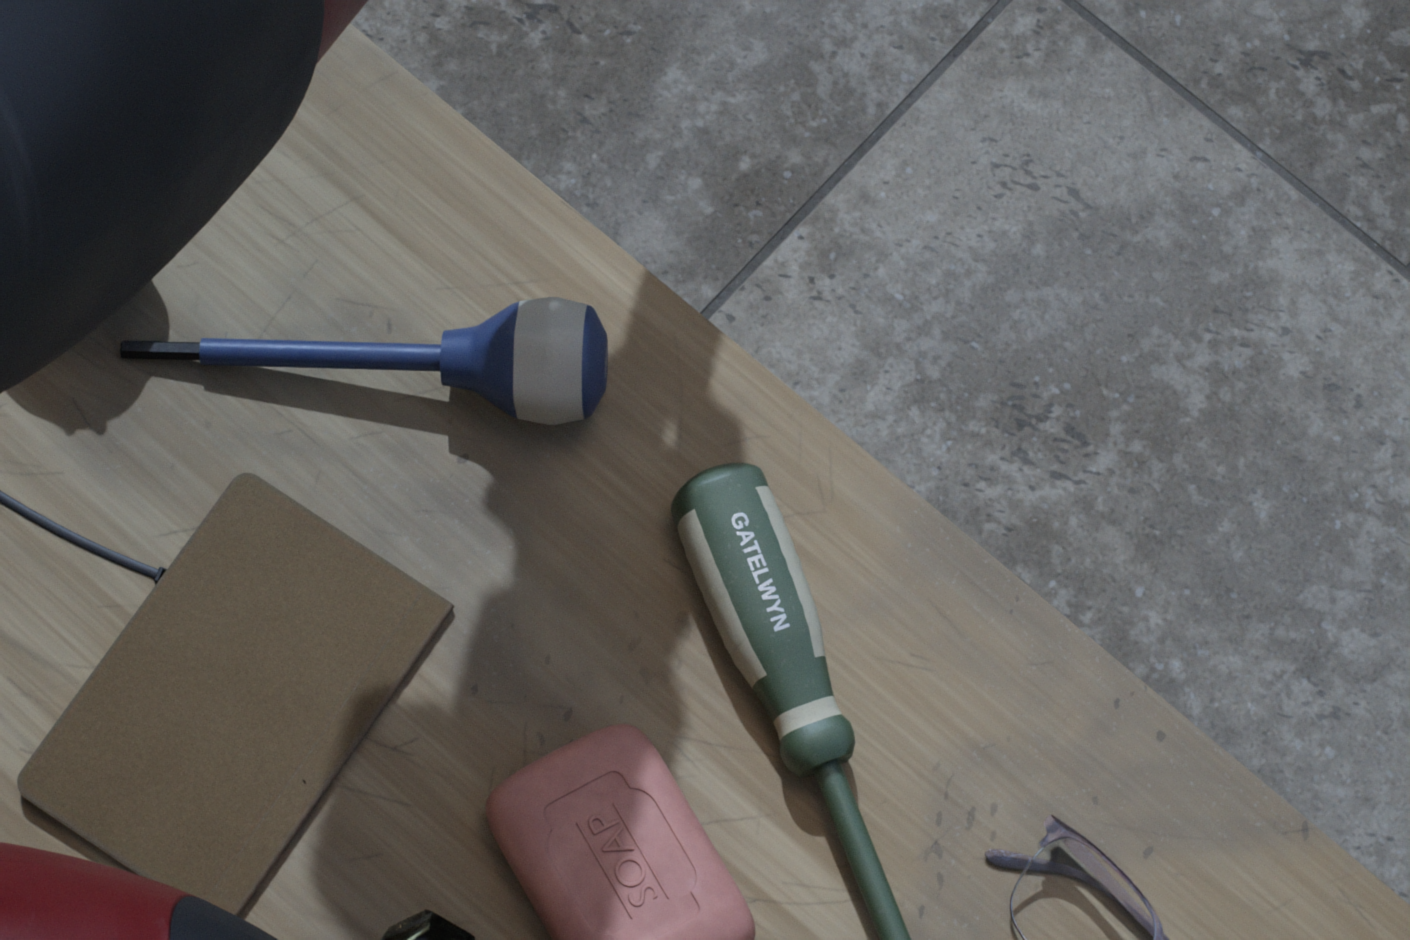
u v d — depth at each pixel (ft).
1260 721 6.697
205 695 3.959
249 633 3.988
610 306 4.192
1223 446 6.884
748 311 6.883
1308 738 6.694
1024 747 4.055
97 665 3.953
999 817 4.023
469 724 4.000
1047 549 6.774
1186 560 6.794
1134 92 7.131
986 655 4.088
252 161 1.759
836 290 6.917
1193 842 4.035
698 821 3.918
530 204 4.227
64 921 2.659
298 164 4.216
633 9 7.085
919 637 4.088
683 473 4.129
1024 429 6.855
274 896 3.910
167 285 4.147
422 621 4.020
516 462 4.113
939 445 6.826
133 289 1.687
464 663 4.024
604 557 4.084
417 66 6.995
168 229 1.670
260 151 1.764
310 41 1.764
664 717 4.025
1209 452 6.876
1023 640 4.099
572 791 3.893
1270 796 4.063
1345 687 6.737
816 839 3.993
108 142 1.585
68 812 3.895
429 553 4.065
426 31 7.023
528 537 4.083
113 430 4.079
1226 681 6.718
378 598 4.022
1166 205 7.051
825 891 3.974
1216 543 6.813
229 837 3.910
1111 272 6.988
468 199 4.222
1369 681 6.746
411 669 4.007
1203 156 7.097
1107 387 6.902
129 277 1.661
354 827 3.946
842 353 6.872
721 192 6.965
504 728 4.003
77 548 4.026
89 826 3.893
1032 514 6.796
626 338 4.180
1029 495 6.809
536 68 7.019
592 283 4.200
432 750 3.986
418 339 4.154
